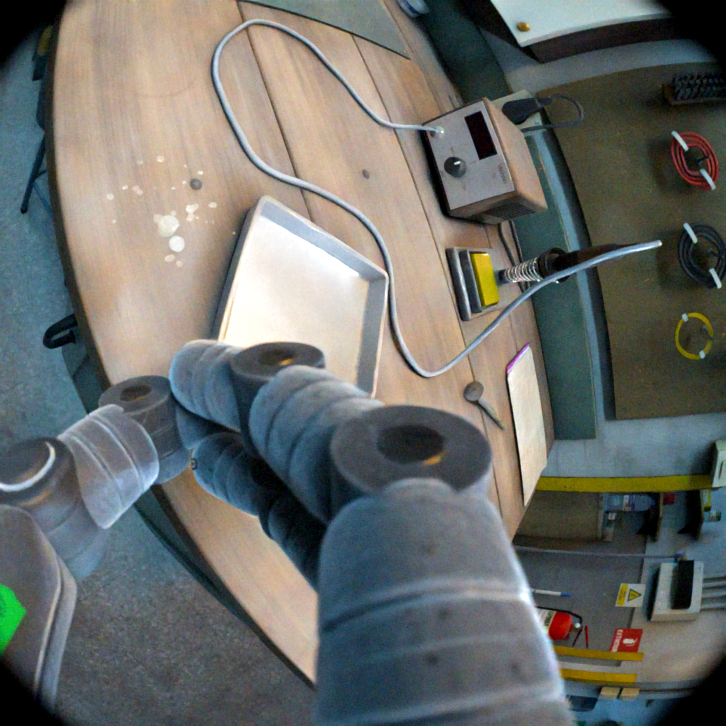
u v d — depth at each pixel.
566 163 0.468
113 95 0.131
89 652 0.608
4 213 0.584
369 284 0.274
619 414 0.565
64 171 0.118
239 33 0.191
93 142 0.128
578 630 1.117
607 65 0.341
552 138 0.472
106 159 0.135
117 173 0.141
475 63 0.465
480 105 0.305
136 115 0.144
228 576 0.171
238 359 0.079
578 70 0.379
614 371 0.548
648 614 1.031
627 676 0.747
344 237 0.262
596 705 2.229
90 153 0.128
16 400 0.634
